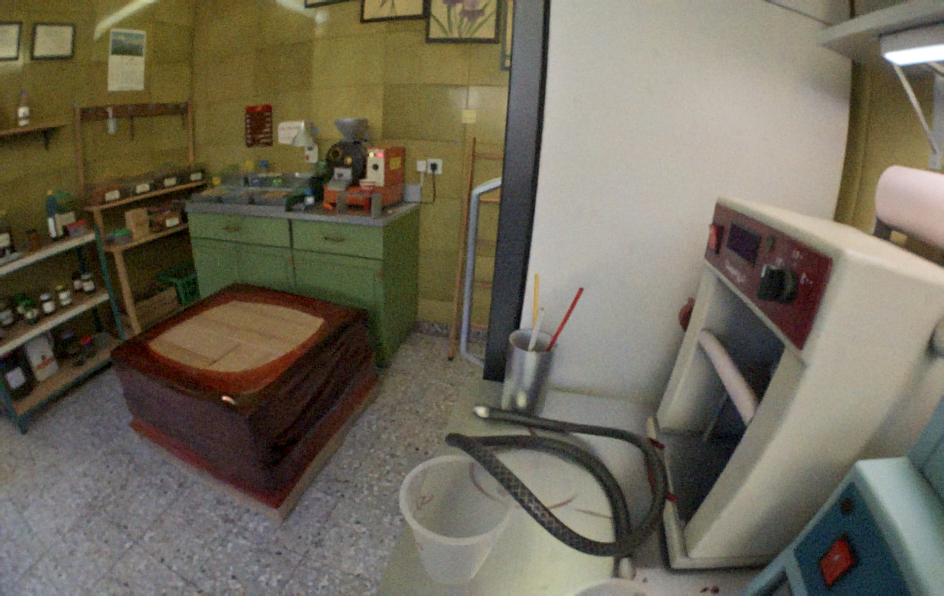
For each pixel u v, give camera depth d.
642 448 0.411
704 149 0.484
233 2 2.058
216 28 2.155
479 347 2.480
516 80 0.519
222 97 2.341
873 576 0.092
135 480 1.167
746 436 0.263
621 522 0.362
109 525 0.928
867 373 0.187
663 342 0.603
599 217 0.561
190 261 2.675
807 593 0.138
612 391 0.657
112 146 1.843
